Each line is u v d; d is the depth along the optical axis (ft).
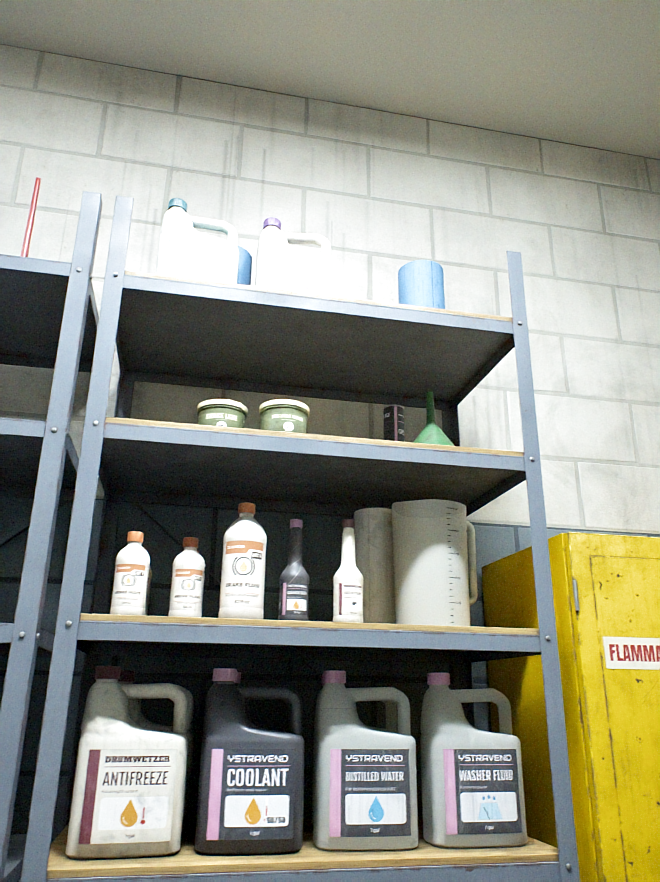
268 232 5.577
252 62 7.105
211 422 4.803
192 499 5.752
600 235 7.720
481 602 6.050
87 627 3.905
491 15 6.588
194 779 5.152
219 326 5.285
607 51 6.938
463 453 4.742
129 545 4.398
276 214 6.941
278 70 7.191
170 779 3.940
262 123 7.280
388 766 4.170
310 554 5.884
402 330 5.311
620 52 6.947
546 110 7.637
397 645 4.223
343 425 6.336
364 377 6.090
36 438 4.489
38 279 4.789
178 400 6.091
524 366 5.059
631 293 7.533
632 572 4.757
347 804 4.071
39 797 3.583
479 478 5.273
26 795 4.905
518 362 5.060
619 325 7.364
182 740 4.044
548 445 6.699
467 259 7.236
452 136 7.755
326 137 7.396
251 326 5.280
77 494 4.120
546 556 4.601
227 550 4.475
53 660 3.804
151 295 4.889
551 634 4.431
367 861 3.816
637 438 6.936
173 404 6.070
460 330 5.301
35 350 5.771
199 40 6.874
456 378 6.088
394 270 7.009
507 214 7.544
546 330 7.143
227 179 6.958
